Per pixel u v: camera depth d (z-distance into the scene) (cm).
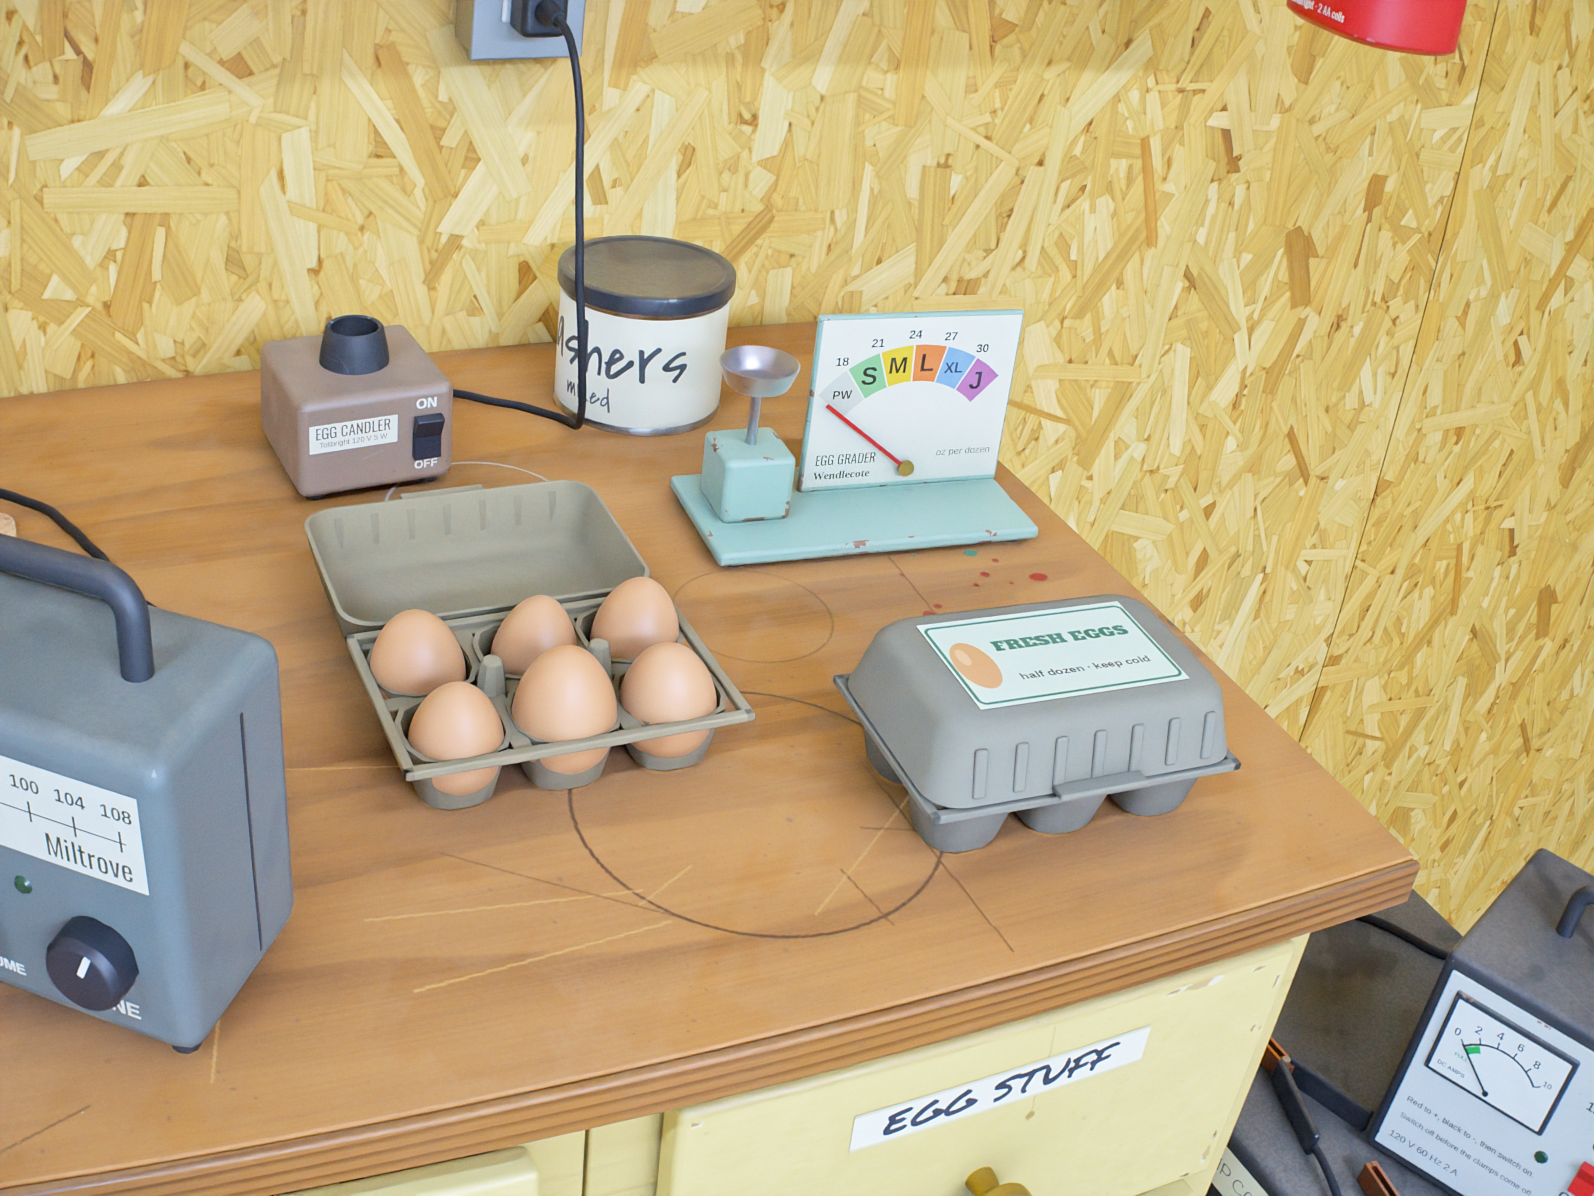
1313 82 132.4
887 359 96.8
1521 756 196.2
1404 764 185.5
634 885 71.6
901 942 70.4
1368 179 140.0
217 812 57.4
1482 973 95.4
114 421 100.6
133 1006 58.6
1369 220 142.4
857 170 120.0
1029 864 75.5
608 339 103.0
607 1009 65.3
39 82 93.6
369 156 105.0
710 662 79.8
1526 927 98.9
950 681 74.2
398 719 73.7
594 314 102.7
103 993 56.3
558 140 109.8
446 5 102.1
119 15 93.8
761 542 94.3
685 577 92.7
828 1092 71.2
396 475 96.3
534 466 101.3
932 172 122.6
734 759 79.7
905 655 75.8
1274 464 152.2
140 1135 56.6
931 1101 74.5
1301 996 117.2
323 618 85.5
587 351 104.1
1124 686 75.3
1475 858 203.4
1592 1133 92.2
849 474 99.8
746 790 77.8
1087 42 122.2
